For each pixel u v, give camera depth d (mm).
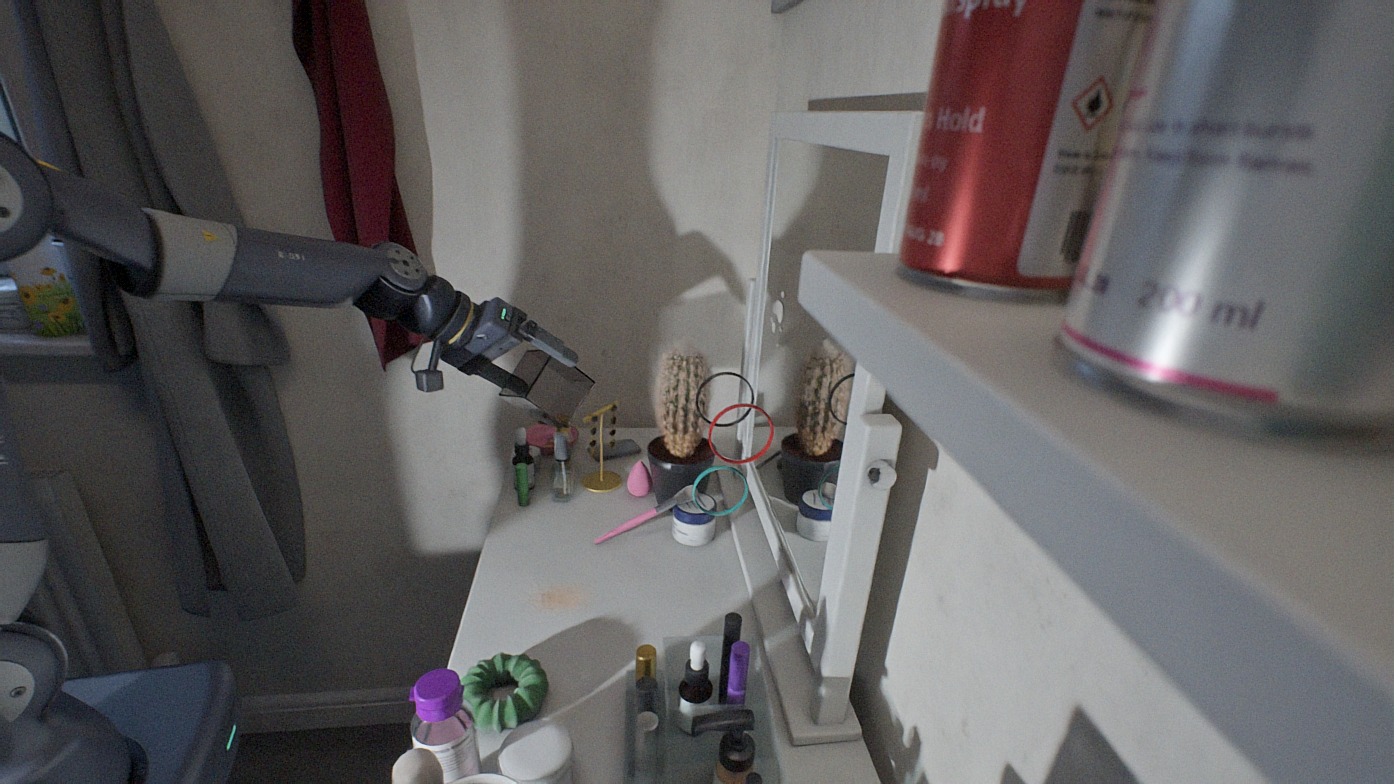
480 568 839
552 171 1060
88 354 1034
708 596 817
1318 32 77
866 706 686
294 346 1120
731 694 596
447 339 770
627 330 1191
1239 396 92
